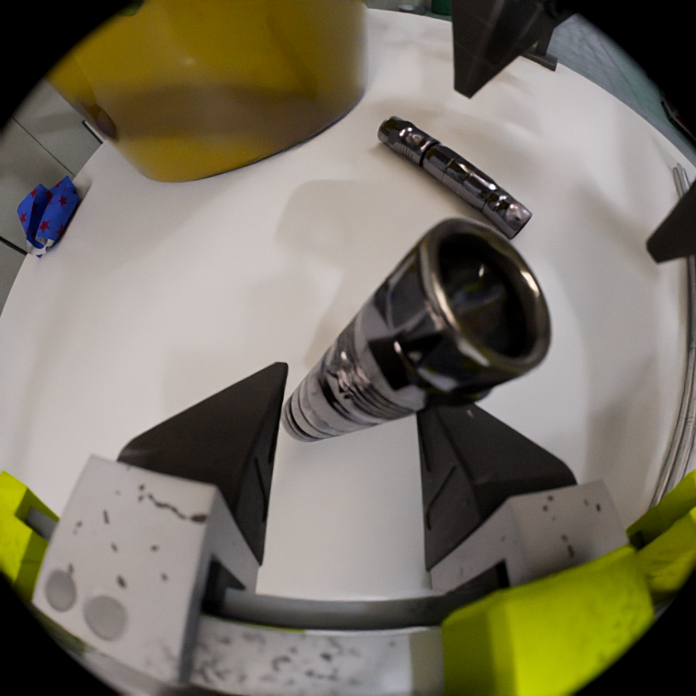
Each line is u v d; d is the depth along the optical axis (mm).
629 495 136
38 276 230
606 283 168
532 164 193
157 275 201
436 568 57
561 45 1500
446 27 265
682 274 160
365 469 162
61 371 197
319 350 177
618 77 1373
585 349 161
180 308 193
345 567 151
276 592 149
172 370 184
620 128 201
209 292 192
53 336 206
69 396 191
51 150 332
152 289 199
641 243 171
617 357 157
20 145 246
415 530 152
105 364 192
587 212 180
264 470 66
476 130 204
